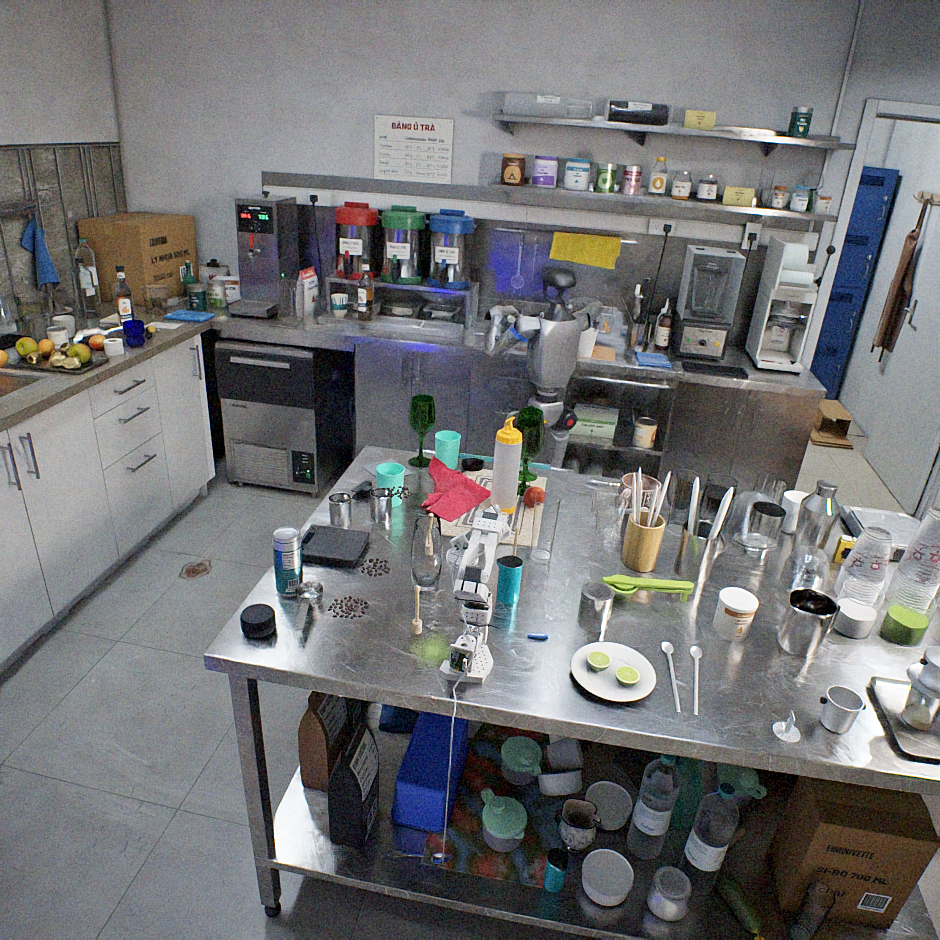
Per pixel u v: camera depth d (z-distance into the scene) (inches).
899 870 56.02
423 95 130.31
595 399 146.40
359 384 132.16
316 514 70.05
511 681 50.41
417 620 54.19
